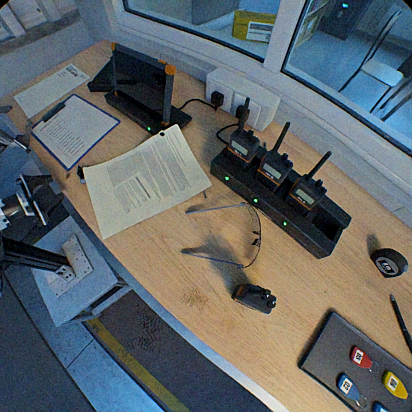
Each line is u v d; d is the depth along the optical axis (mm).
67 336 1151
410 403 334
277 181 420
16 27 697
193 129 586
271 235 474
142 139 571
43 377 1051
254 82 590
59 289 833
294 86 507
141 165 537
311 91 495
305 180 377
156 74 445
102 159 545
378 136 445
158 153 548
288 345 382
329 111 487
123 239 464
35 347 1112
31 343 1119
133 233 470
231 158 477
